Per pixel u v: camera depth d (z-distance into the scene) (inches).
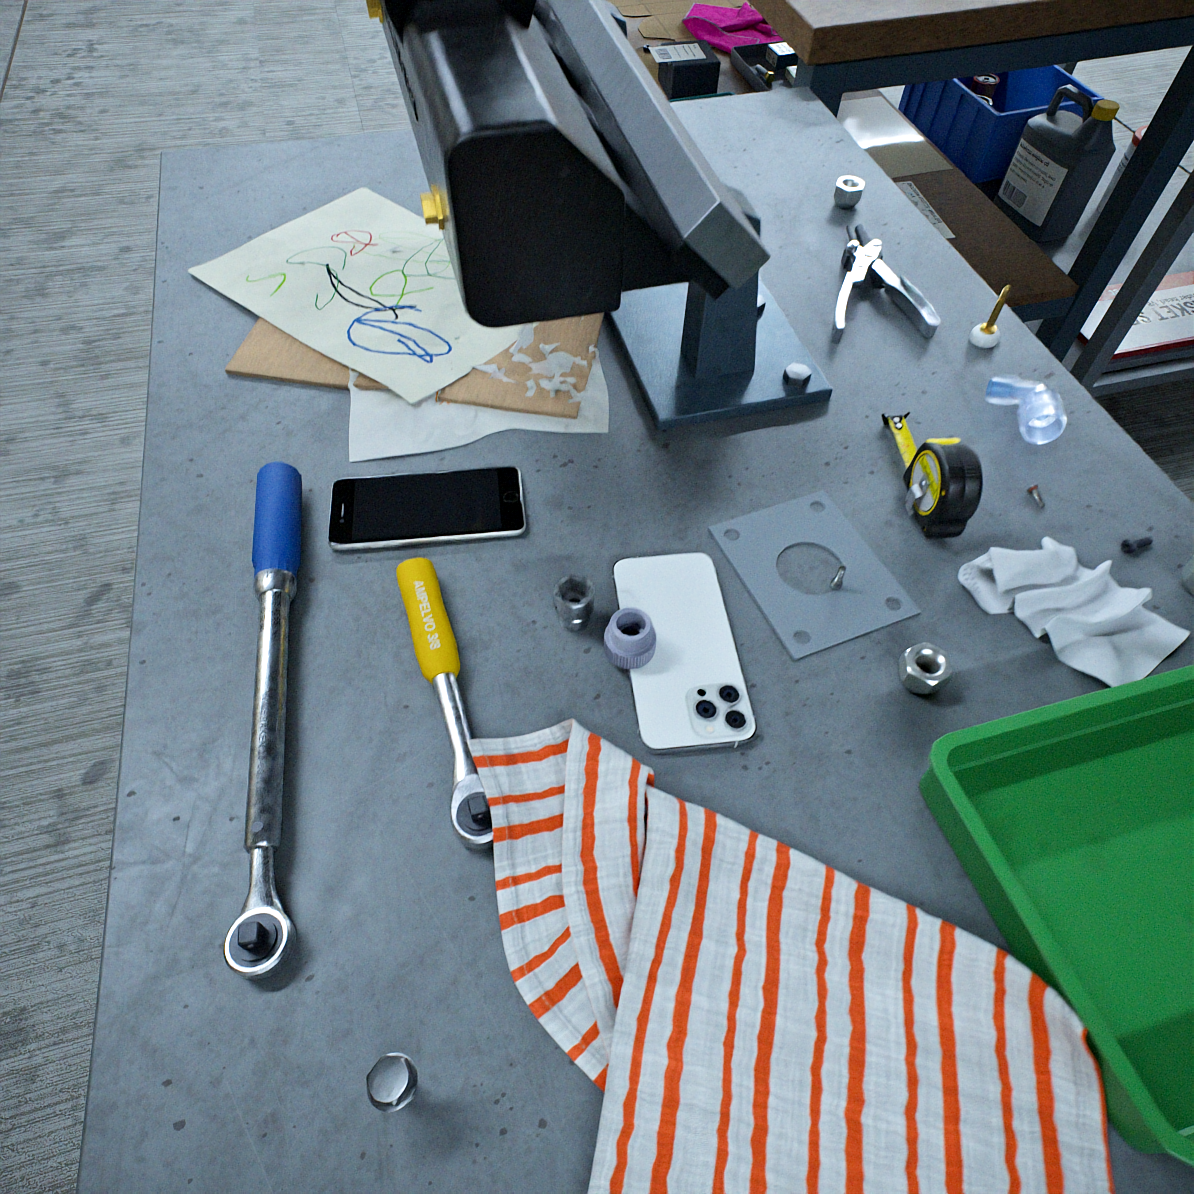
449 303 28.75
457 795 17.95
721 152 36.31
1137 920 17.17
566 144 17.79
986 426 26.19
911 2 41.05
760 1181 14.36
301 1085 15.29
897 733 19.73
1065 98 86.48
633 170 22.26
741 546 23.01
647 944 15.88
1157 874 17.74
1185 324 71.58
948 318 29.50
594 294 20.83
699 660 20.47
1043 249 79.37
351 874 17.52
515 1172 14.58
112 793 53.53
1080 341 71.05
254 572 21.22
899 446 25.14
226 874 17.49
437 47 19.40
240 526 23.16
